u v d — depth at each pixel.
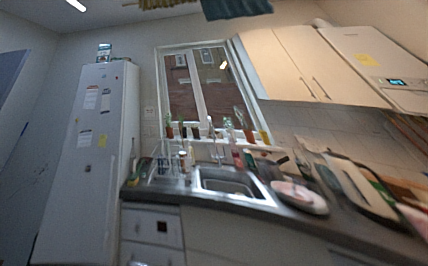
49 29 2.773
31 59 2.378
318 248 0.963
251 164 1.440
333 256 0.964
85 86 1.637
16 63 1.492
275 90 1.481
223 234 1.028
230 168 1.424
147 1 1.003
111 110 1.441
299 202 1.046
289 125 1.562
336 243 0.943
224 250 1.007
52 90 2.392
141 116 1.881
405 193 1.203
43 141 2.041
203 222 1.061
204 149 1.598
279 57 1.616
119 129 1.344
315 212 1.039
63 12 2.278
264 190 1.168
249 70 1.746
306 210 1.040
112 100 1.486
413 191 1.234
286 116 1.597
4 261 1.644
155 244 1.067
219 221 1.050
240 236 1.014
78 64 2.529
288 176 1.326
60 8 2.172
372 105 1.337
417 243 0.993
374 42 1.565
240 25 2.205
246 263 0.979
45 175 1.853
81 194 1.207
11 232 1.717
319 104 1.601
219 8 1.048
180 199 1.099
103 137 1.344
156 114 1.852
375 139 1.453
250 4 1.028
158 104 1.908
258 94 1.665
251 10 1.007
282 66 1.569
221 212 1.062
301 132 1.527
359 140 1.460
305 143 1.455
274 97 1.456
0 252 1.679
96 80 1.641
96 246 1.078
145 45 2.406
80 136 1.396
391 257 0.917
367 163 1.401
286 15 2.134
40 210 1.724
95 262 1.054
